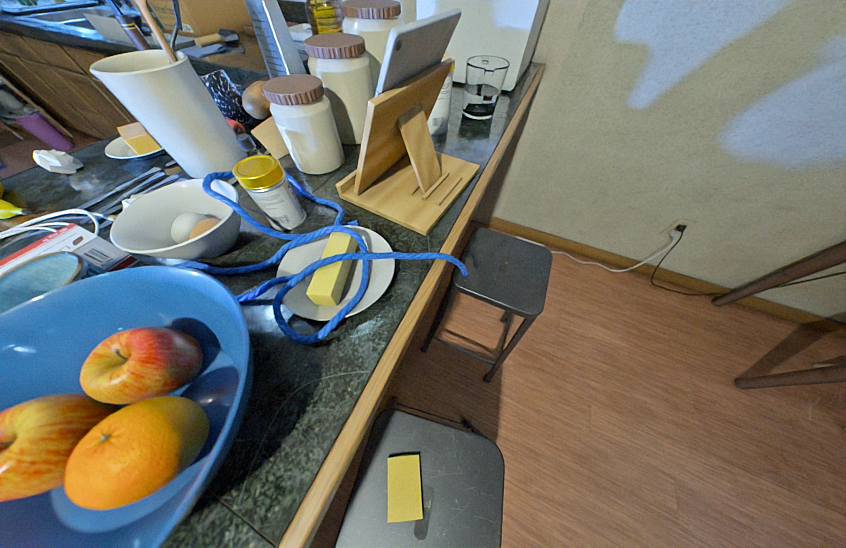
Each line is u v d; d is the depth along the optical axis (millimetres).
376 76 563
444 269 367
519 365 1142
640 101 905
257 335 287
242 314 206
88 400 204
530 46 733
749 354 1184
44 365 223
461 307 1318
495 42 669
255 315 302
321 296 277
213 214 379
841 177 836
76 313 230
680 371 1133
